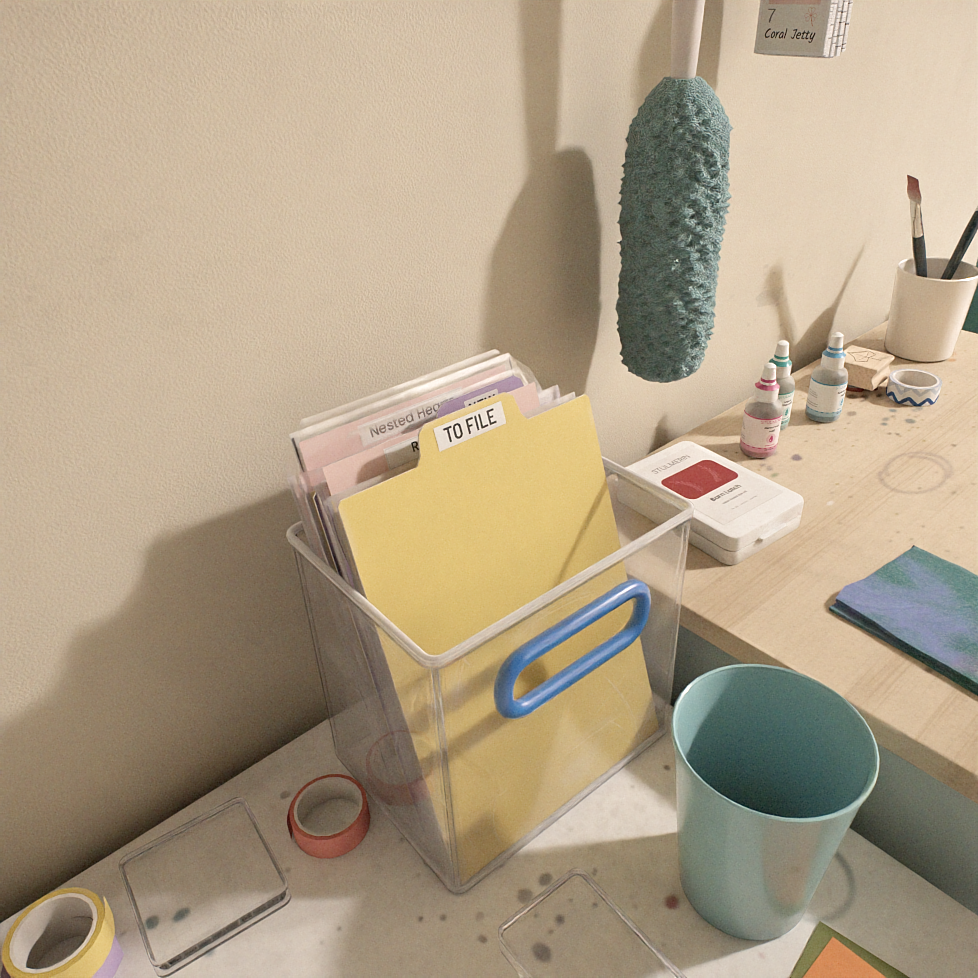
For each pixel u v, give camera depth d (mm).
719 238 463
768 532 495
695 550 503
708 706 369
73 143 297
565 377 532
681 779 336
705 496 515
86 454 343
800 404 659
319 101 352
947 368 704
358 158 375
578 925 372
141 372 345
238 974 359
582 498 405
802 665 419
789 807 387
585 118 458
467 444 361
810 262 688
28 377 317
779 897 337
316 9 337
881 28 624
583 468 403
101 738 401
